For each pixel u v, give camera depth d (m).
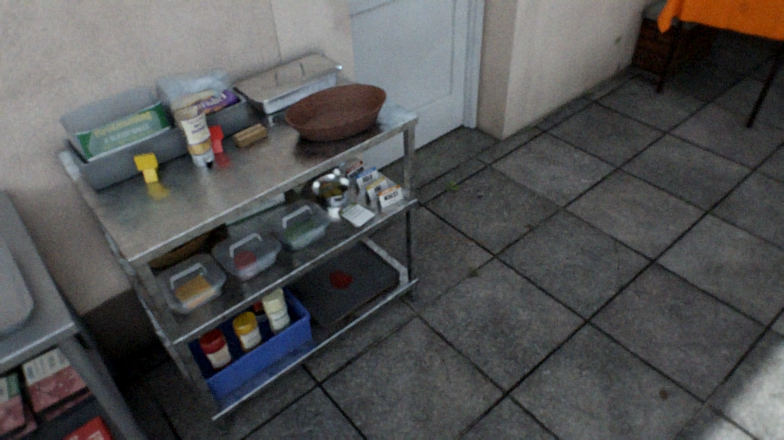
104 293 1.884
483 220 2.588
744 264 2.321
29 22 1.360
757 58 3.657
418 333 2.126
